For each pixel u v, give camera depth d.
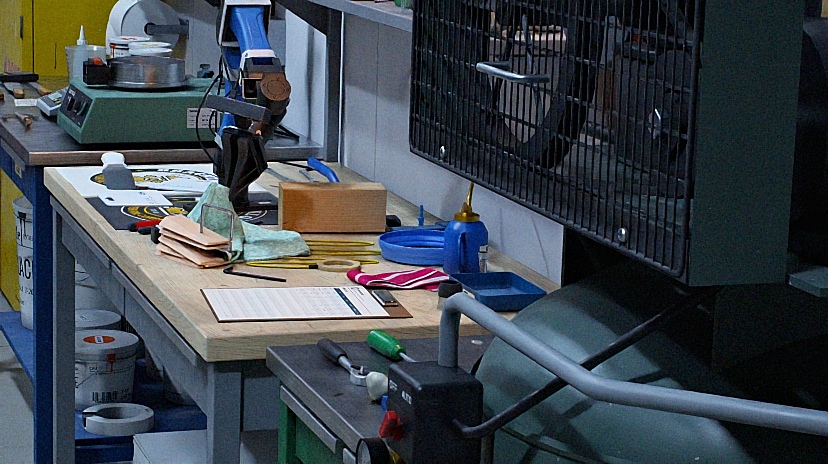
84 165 4.721
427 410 1.864
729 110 1.557
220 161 4.070
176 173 4.541
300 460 3.035
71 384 4.628
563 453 1.810
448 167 2.068
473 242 3.560
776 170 1.581
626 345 1.769
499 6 1.969
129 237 3.819
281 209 3.914
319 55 4.932
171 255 3.646
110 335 5.195
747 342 1.790
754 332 1.791
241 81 3.843
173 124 4.765
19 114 5.161
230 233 3.560
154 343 3.610
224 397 3.140
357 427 2.644
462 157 2.036
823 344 1.805
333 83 4.730
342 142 4.776
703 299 1.744
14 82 5.883
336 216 3.910
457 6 2.121
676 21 1.569
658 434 1.764
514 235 3.763
